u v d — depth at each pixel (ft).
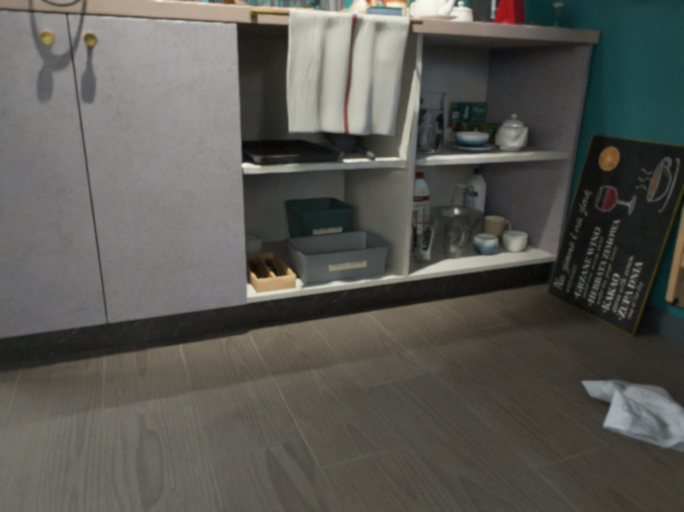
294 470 3.429
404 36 4.659
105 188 4.291
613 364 4.806
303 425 3.875
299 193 6.837
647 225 5.263
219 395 4.217
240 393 4.250
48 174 4.106
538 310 5.911
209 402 4.124
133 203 4.407
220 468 3.433
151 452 3.566
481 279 6.397
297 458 3.538
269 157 4.874
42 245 4.241
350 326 5.437
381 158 5.489
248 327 5.369
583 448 3.692
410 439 3.748
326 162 5.156
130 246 4.502
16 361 4.651
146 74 4.156
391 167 5.741
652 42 5.179
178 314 5.083
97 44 3.971
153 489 3.248
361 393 4.283
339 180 6.995
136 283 4.615
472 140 5.968
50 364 4.614
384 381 4.460
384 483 3.335
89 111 4.083
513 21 5.722
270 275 5.428
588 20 5.841
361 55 4.578
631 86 5.438
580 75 5.911
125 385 4.326
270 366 4.655
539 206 6.707
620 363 4.826
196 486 3.279
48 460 3.473
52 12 3.869
